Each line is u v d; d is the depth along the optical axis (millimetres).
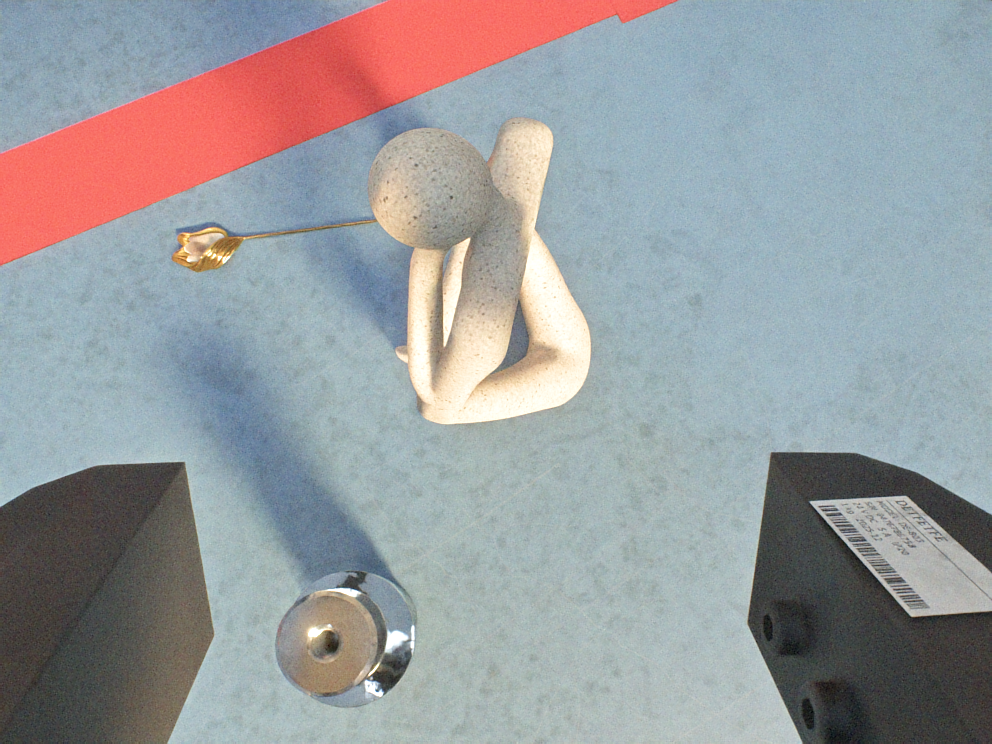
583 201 260
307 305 252
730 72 270
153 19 274
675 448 243
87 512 85
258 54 271
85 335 250
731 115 267
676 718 226
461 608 232
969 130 266
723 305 253
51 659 65
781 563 94
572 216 259
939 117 267
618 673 229
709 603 233
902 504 86
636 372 248
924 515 84
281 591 233
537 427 244
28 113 266
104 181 261
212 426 244
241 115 266
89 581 74
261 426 244
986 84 270
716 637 231
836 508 85
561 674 228
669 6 276
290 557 235
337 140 264
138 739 81
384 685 172
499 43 272
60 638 67
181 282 254
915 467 242
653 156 264
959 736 59
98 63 270
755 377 248
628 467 241
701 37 273
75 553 78
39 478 240
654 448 243
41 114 266
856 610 75
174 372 247
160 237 257
